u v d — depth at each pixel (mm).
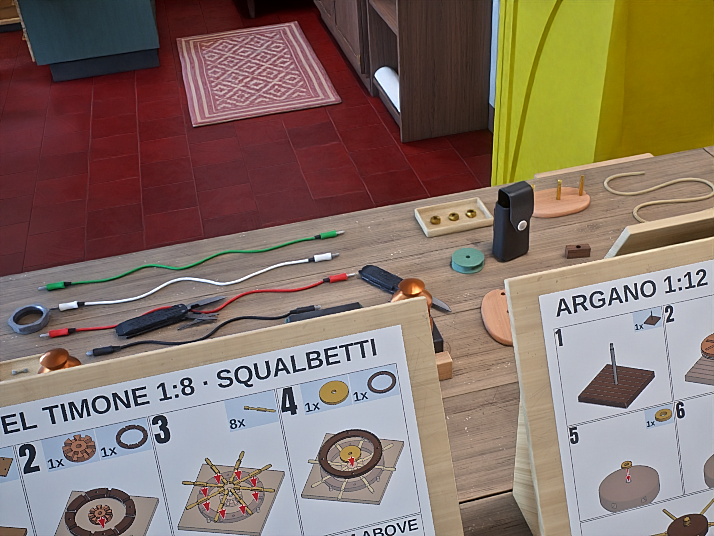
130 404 633
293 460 661
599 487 713
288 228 1320
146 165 3225
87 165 3257
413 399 674
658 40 1933
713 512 737
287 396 654
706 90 2053
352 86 3713
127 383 631
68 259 2723
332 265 1229
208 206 2941
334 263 1233
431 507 688
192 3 4829
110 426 632
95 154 3330
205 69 3966
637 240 744
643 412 713
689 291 707
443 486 688
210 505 653
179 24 4544
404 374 670
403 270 1208
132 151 3330
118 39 3918
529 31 2235
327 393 660
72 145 3410
